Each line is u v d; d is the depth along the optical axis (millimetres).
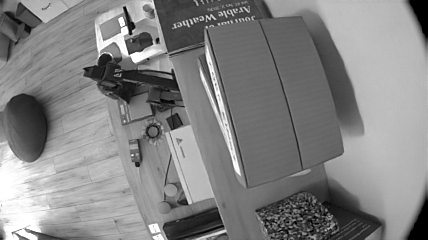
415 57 120
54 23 2100
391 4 125
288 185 399
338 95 299
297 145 238
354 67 237
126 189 1891
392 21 135
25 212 1827
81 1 2058
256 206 395
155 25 1023
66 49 2051
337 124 237
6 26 1679
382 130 208
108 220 1852
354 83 248
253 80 243
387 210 201
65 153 1923
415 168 145
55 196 1868
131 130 1201
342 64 263
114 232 1838
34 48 2066
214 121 413
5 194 1843
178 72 424
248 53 246
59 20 2103
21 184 1870
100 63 1176
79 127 1953
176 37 403
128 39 1121
